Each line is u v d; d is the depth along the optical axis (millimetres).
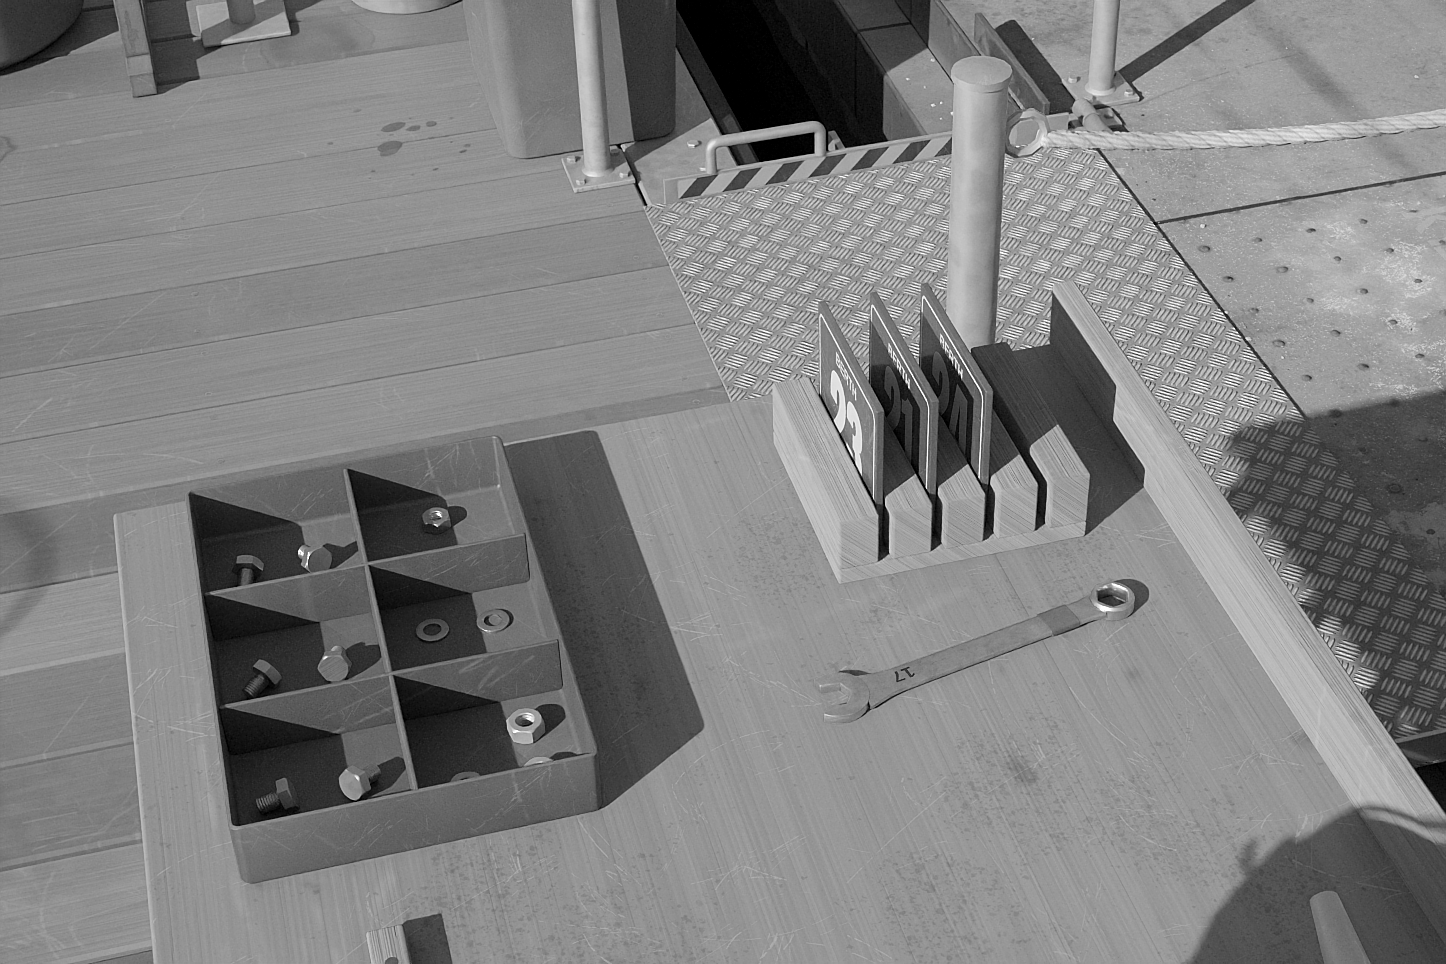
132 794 2425
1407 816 1212
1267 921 1214
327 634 1405
